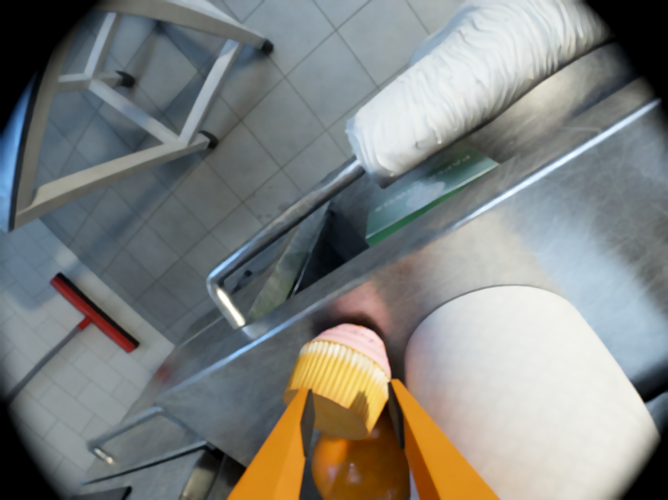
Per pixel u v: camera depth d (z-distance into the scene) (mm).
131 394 1277
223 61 734
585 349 135
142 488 350
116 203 1202
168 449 386
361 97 925
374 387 172
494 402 123
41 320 1115
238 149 1046
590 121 148
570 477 88
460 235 169
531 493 90
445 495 67
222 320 732
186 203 1168
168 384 294
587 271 170
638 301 175
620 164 139
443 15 789
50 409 991
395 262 183
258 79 929
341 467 192
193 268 1317
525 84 187
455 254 175
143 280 1386
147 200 1180
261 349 231
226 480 335
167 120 1018
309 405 132
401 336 209
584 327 155
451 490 68
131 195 1177
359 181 826
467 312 174
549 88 660
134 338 1343
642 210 148
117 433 453
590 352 134
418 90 193
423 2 779
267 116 982
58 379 1069
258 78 927
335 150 1013
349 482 188
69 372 1116
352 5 803
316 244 861
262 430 286
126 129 1046
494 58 171
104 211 1227
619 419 101
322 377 166
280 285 460
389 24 818
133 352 1381
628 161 138
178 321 1488
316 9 817
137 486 362
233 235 1215
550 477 90
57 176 1168
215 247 1252
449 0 768
